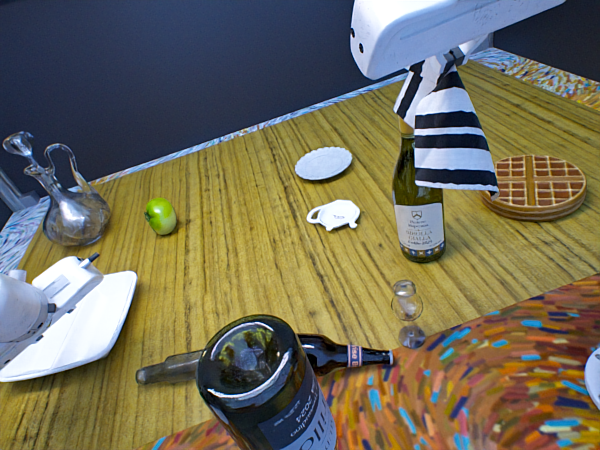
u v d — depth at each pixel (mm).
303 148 1166
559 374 518
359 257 767
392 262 736
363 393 561
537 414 489
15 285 459
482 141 422
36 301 504
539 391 508
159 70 1222
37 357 757
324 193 962
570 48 1091
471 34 354
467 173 419
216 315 742
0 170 1263
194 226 990
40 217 1240
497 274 659
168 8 1142
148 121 1296
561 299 598
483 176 421
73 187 1356
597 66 1031
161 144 1346
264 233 898
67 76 1175
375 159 1024
